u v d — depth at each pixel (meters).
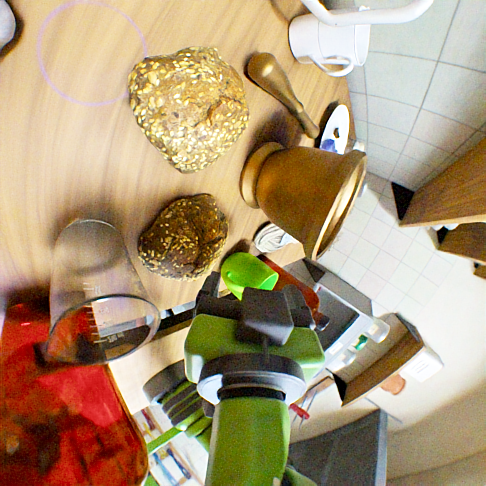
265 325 0.087
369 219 0.870
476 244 0.319
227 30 0.093
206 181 0.185
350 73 0.265
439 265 0.604
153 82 0.076
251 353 0.079
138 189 0.133
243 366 0.072
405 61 0.151
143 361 0.239
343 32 0.091
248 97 0.157
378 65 0.198
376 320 0.707
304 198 0.156
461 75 0.097
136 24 0.054
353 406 0.841
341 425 0.868
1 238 0.056
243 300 0.104
